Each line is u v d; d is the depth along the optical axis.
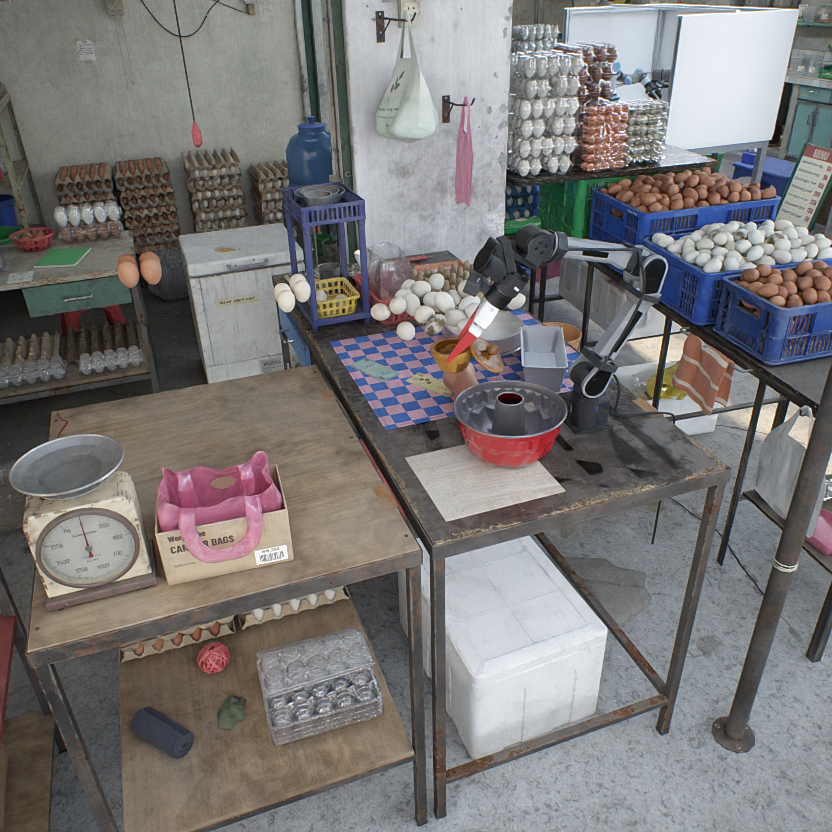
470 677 1.883
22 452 2.868
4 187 3.679
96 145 4.313
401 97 2.455
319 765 1.702
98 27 4.049
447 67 2.678
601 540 2.794
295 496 1.581
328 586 1.389
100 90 4.191
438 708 1.680
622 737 2.080
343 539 1.457
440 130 2.778
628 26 6.026
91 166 4.262
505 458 1.592
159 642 1.967
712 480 1.626
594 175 3.044
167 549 1.318
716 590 2.556
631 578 2.567
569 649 1.946
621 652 2.337
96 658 2.372
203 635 1.997
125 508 1.275
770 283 2.254
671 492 1.598
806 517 1.662
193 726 1.799
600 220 3.083
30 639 1.257
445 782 1.828
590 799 1.928
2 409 3.161
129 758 1.730
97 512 1.247
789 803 1.905
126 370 3.032
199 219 4.399
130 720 1.818
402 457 1.697
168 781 1.678
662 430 1.766
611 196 3.032
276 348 3.186
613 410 1.810
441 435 1.773
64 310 2.795
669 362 3.571
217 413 1.890
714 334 2.491
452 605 2.075
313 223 2.129
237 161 4.330
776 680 2.231
